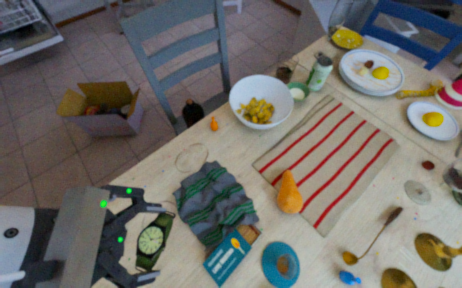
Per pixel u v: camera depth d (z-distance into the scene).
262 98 0.682
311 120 0.657
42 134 1.508
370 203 0.524
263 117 0.631
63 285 0.129
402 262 0.457
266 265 0.450
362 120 0.656
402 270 0.447
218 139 0.625
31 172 1.353
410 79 0.760
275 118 0.637
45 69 1.878
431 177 0.560
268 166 0.574
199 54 1.985
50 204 1.244
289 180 0.512
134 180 0.558
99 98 1.469
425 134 0.633
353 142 0.615
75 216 0.147
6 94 1.717
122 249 0.236
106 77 1.821
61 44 2.073
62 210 0.152
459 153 0.598
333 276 0.444
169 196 0.535
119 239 0.235
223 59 0.926
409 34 1.224
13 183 1.314
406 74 0.774
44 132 1.518
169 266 0.454
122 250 0.236
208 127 0.649
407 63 0.807
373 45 0.867
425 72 0.780
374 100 0.706
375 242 0.478
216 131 0.641
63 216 0.150
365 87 0.695
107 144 1.463
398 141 0.620
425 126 0.640
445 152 0.600
